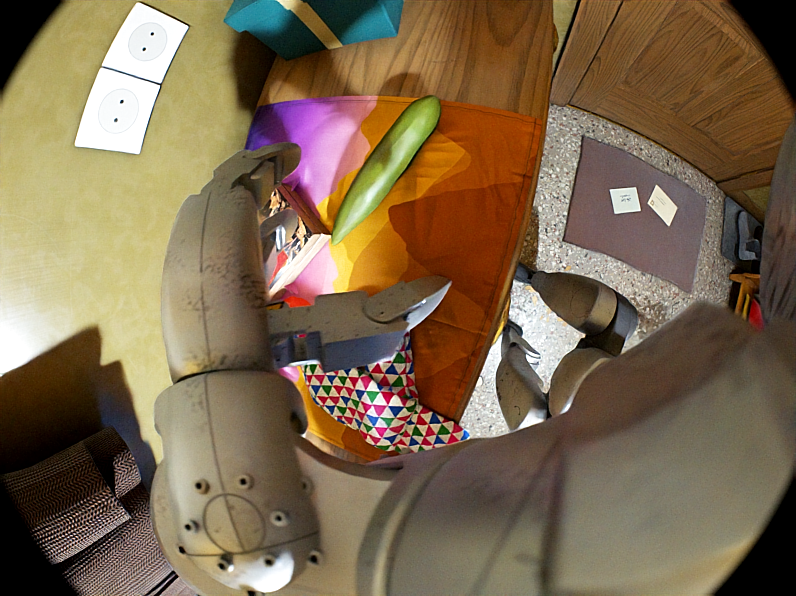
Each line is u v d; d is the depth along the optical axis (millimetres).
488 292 234
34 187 64
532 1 159
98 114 102
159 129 186
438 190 235
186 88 190
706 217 642
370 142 247
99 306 172
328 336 92
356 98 243
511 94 198
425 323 257
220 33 182
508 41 184
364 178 219
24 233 65
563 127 843
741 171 364
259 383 59
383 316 104
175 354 58
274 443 50
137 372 232
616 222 832
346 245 270
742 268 548
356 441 306
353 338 94
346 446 313
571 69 574
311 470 52
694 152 544
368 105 241
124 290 205
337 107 251
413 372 263
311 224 250
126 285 207
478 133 214
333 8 168
